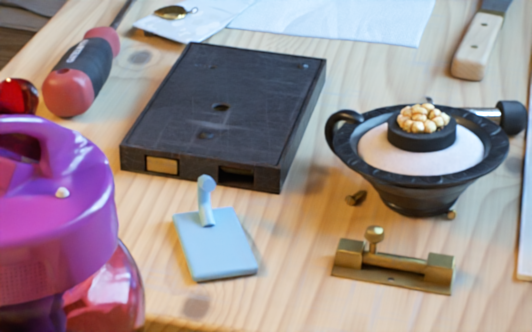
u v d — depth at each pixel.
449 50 0.849
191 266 0.602
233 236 0.626
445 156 0.632
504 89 0.798
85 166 0.308
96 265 0.297
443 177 0.617
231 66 0.776
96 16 0.884
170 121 0.709
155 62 0.820
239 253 0.613
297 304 0.587
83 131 0.733
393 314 0.582
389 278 0.606
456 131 0.643
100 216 0.294
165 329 0.579
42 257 0.283
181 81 0.756
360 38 0.862
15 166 0.295
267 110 0.725
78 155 0.309
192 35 0.835
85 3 0.904
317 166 0.704
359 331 0.570
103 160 0.311
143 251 0.623
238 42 0.852
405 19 0.893
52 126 0.300
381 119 0.685
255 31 0.869
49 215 0.288
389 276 0.607
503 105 0.731
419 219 0.657
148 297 0.589
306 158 0.711
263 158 0.674
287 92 0.746
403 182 0.612
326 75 0.810
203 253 0.612
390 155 0.637
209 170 0.677
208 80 0.758
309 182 0.688
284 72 0.771
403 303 0.590
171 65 0.816
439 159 0.630
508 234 0.647
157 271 0.608
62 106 0.733
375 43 0.857
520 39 0.868
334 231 0.644
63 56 0.766
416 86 0.799
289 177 0.692
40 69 0.805
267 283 0.601
